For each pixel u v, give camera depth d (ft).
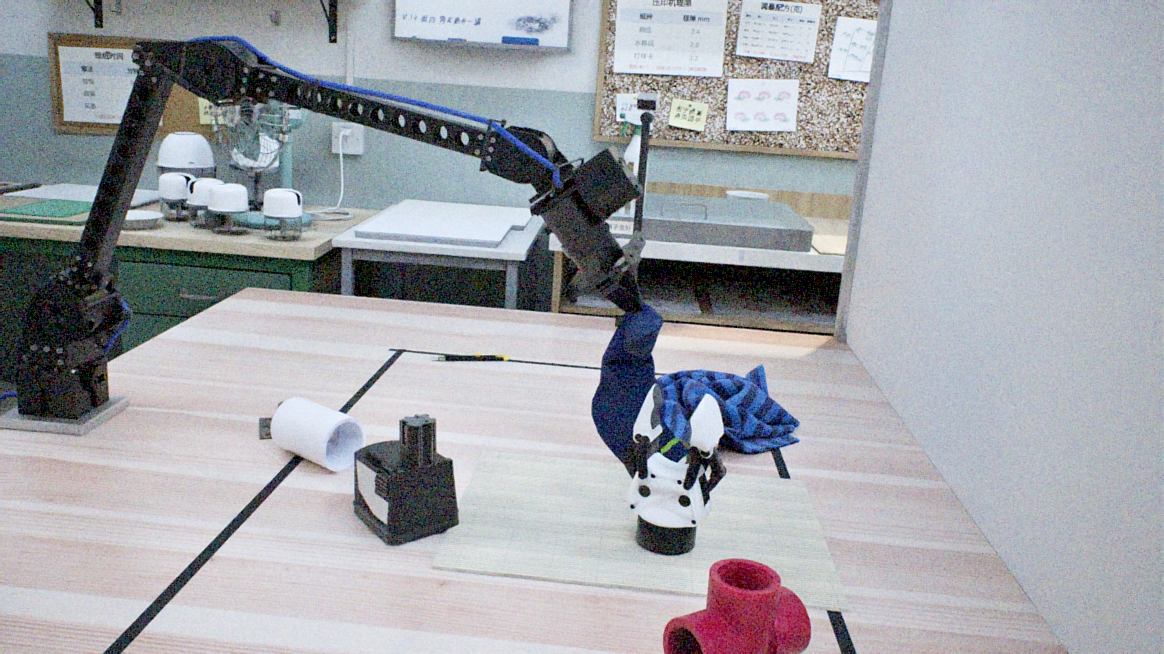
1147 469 2.750
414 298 9.616
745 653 2.792
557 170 3.709
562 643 3.001
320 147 9.314
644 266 9.322
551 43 8.876
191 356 5.488
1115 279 3.025
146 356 5.438
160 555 3.357
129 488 3.839
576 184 3.746
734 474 4.321
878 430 5.032
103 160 9.502
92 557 3.316
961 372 4.342
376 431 4.580
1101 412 3.042
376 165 9.318
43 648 2.811
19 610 2.986
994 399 3.929
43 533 3.453
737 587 2.952
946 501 4.219
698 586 3.358
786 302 8.192
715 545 3.658
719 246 7.241
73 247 7.624
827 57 8.733
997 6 4.278
